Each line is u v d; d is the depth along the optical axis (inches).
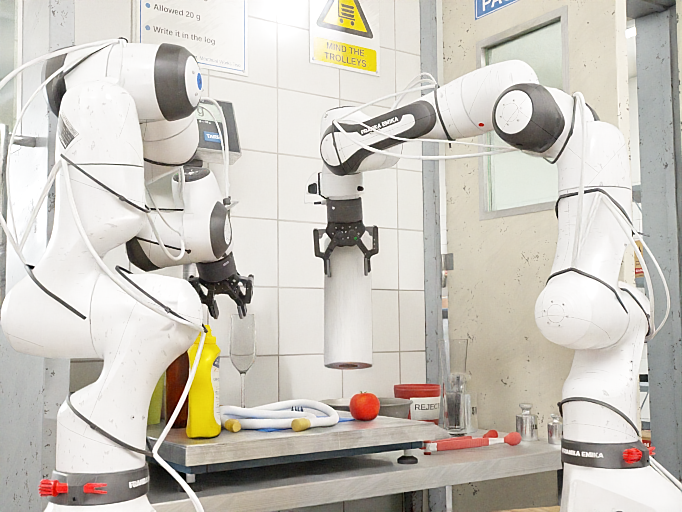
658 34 134.26
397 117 60.26
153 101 45.09
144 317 41.85
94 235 41.90
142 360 42.06
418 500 91.55
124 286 39.94
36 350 42.83
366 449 61.92
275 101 88.24
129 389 42.05
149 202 79.50
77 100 41.99
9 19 73.29
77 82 44.69
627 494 48.60
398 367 95.01
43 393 50.15
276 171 87.70
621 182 51.58
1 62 72.64
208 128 78.05
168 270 80.10
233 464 55.73
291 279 87.80
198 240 58.22
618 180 51.49
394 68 97.80
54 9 52.14
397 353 95.07
